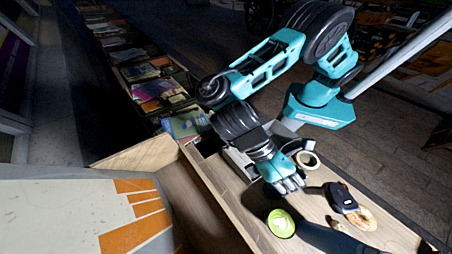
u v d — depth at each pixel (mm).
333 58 330
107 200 171
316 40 212
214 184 310
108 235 143
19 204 108
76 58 1863
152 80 1119
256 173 259
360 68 454
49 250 104
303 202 489
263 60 231
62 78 1176
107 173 202
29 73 1163
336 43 252
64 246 112
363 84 564
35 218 110
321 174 557
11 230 96
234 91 236
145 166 271
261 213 464
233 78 231
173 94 1059
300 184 237
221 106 237
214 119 222
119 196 190
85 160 727
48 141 772
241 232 194
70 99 1005
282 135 628
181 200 280
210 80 228
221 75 231
